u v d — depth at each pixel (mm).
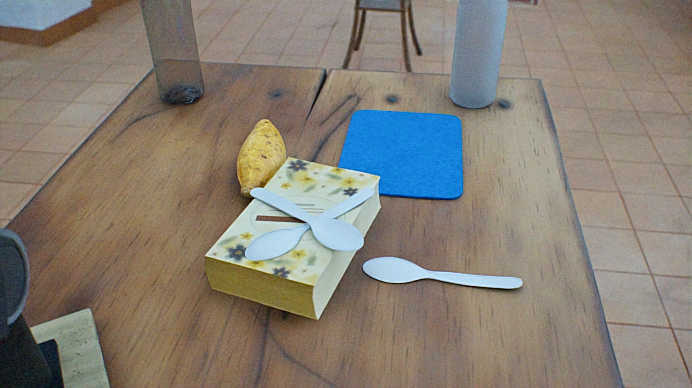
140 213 649
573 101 2512
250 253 529
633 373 1397
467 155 736
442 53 2932
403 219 635
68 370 461
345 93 875
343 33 3159
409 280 558
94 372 460
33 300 543
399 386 466
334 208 584
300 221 571
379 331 512
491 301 538
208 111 834
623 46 2991
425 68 2791
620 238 1793
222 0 3626
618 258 1721
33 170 2130
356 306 535
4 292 357
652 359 1429
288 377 474
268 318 526
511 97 860
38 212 651
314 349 497
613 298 1594
